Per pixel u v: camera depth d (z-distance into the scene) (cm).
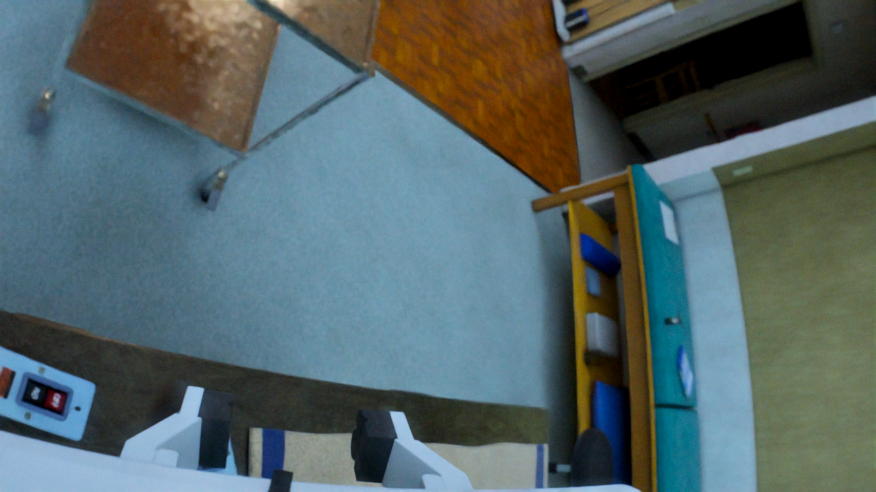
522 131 321.0
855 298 221.3
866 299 216.8
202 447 13.1
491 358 242.0
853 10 308.1
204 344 138.1
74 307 112.2
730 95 432.4
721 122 475.5
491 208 271.1
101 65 106.5
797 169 262.1
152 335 126.9
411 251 215.1
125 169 130.0
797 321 241.3
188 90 124.5
